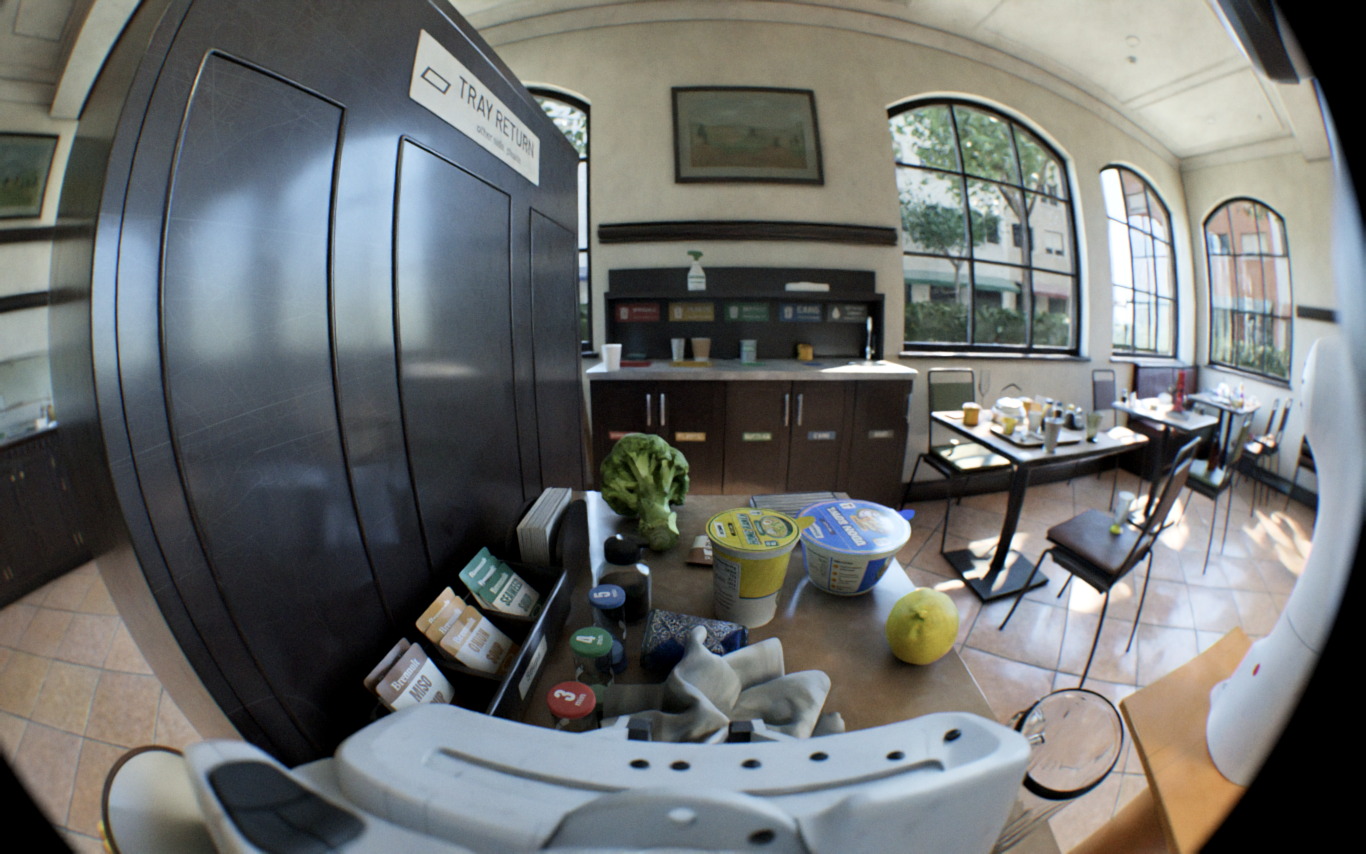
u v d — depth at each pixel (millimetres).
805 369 1879
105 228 76
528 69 2305
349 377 282
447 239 416
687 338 2393
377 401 316
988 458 1726
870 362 2094
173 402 132
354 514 277
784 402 1875
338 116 234
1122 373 1950
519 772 83
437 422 406
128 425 100
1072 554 841
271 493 200
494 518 523
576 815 59
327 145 231
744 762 90
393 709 212
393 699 211
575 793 76
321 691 195
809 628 380
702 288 2260
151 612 104
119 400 96
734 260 2329
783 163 2197
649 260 2391
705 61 2166
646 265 2398
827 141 2148
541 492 700
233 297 173
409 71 304
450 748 87
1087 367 2027
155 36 56
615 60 2233
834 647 344
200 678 102
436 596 374
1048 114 1786
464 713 116
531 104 607
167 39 66
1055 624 949
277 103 174
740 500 719
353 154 261
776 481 1929
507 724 114
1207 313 1379
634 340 2434
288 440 219
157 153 97
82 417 92
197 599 123
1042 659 818
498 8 1984
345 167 255
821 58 2058
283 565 198
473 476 476
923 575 1593
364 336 299
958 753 62
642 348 2434
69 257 86
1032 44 1421
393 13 254
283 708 154
